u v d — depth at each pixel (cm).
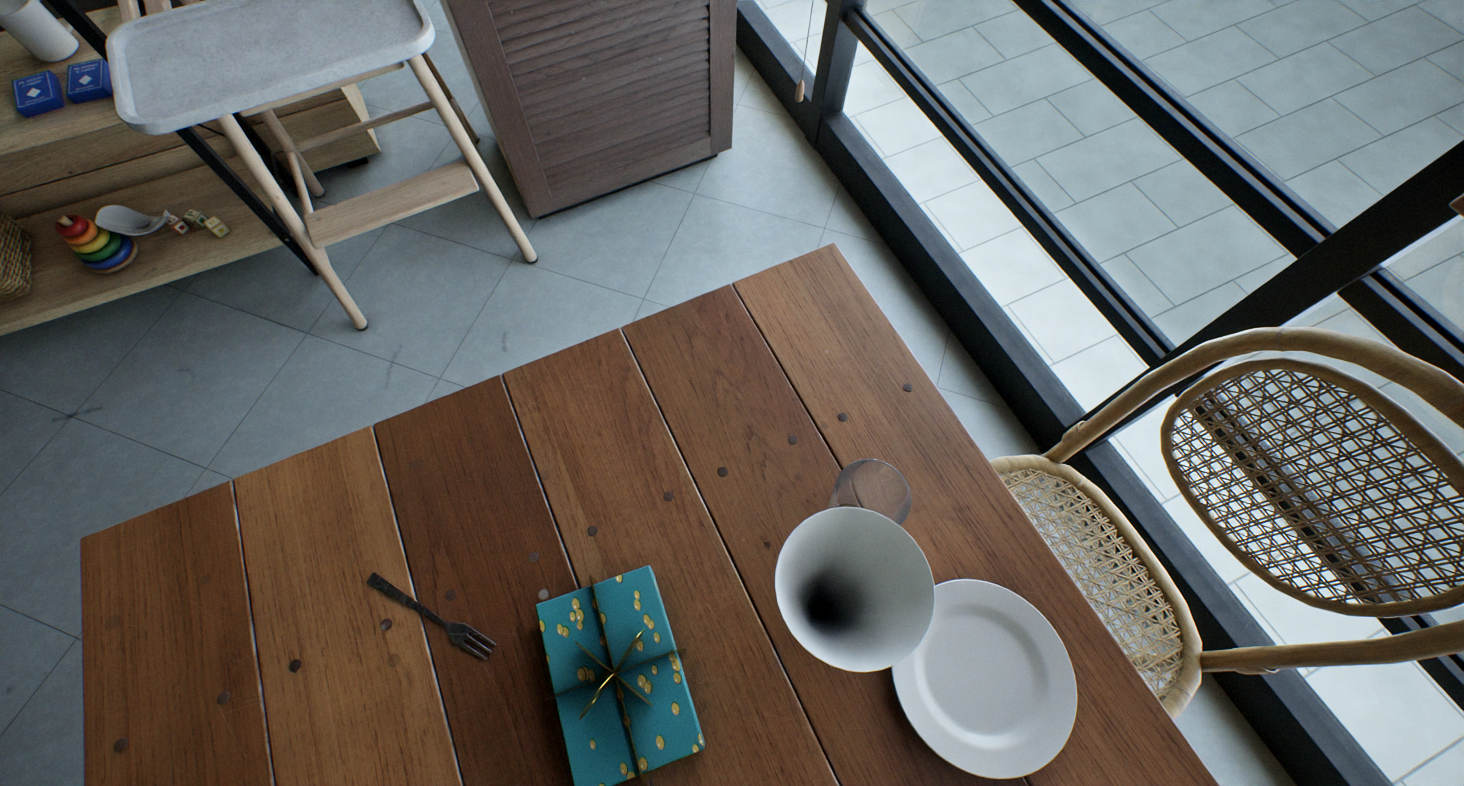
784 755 54.1
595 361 71.5
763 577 60.8
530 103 140.0
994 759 52.5
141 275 150.2
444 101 130.0
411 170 186.1
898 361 71.1
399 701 56.3
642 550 62.0
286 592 60.6
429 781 53.6
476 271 169.7
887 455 66.2
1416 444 59.8
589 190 168.7
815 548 48.5
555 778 53.6
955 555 61.5
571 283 167.7
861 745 54.4
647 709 51.8
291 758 54.5
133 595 60.6
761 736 54.8
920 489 64.5
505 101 136.6
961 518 63.1
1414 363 58.0
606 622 54.8
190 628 59.2
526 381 70.4
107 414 151.9
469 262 171.1
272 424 150.4
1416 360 58.2
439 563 61.6
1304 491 70.0
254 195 144.9
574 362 71.4
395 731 55.3
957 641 57.4
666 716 51.5
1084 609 59.2
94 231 144.5
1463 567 60.1
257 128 165.2
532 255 168.7
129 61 96.5
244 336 161.3
